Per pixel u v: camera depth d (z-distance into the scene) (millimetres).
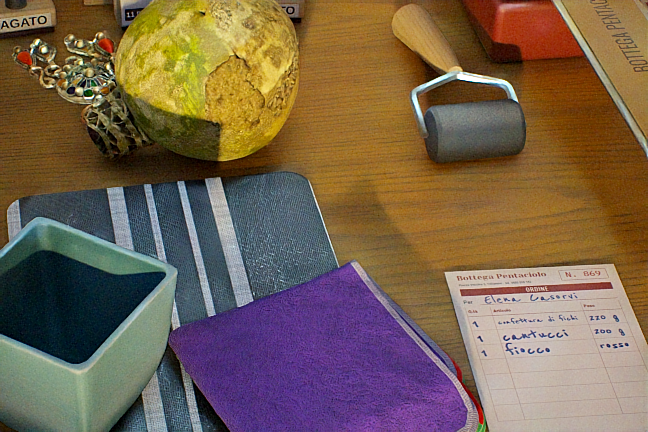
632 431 804
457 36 1122
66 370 699
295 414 779
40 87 1046
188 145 938
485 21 1093
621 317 876
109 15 1126
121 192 951
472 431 792
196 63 908
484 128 973
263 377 799
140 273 767
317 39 1111
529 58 1093
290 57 937
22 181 960
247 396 788
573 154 1007
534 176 985
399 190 968
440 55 1032
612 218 953
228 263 900
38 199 942
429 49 1046
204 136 928
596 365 843
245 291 880
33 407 737
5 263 763
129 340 731
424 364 815
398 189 968
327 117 1030
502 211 954
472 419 795
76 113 1023
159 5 936
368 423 777
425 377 807
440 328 865
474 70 1085
